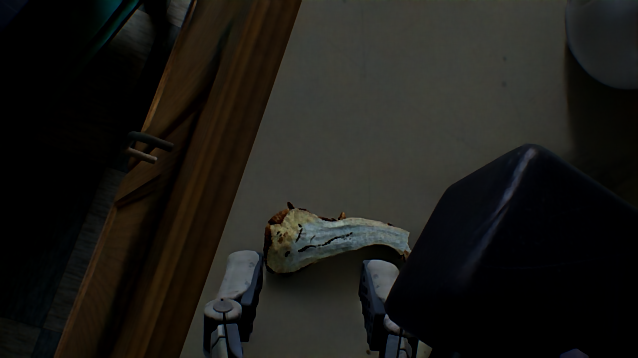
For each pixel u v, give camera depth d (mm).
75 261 1065
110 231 894
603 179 325
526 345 63
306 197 259
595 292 66
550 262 65
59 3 948
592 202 69
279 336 250
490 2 306
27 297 1031
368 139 273
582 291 65
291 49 262
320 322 257
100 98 1103
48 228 1053
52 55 938
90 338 593
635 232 69
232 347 172
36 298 1036
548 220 67
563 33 323
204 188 243
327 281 260
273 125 256
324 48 268
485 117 299
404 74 283
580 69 326
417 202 280
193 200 242
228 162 247
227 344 173
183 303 236
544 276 65
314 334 255
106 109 1106
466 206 74
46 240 1050
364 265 223
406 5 287
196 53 674
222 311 185
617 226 68
